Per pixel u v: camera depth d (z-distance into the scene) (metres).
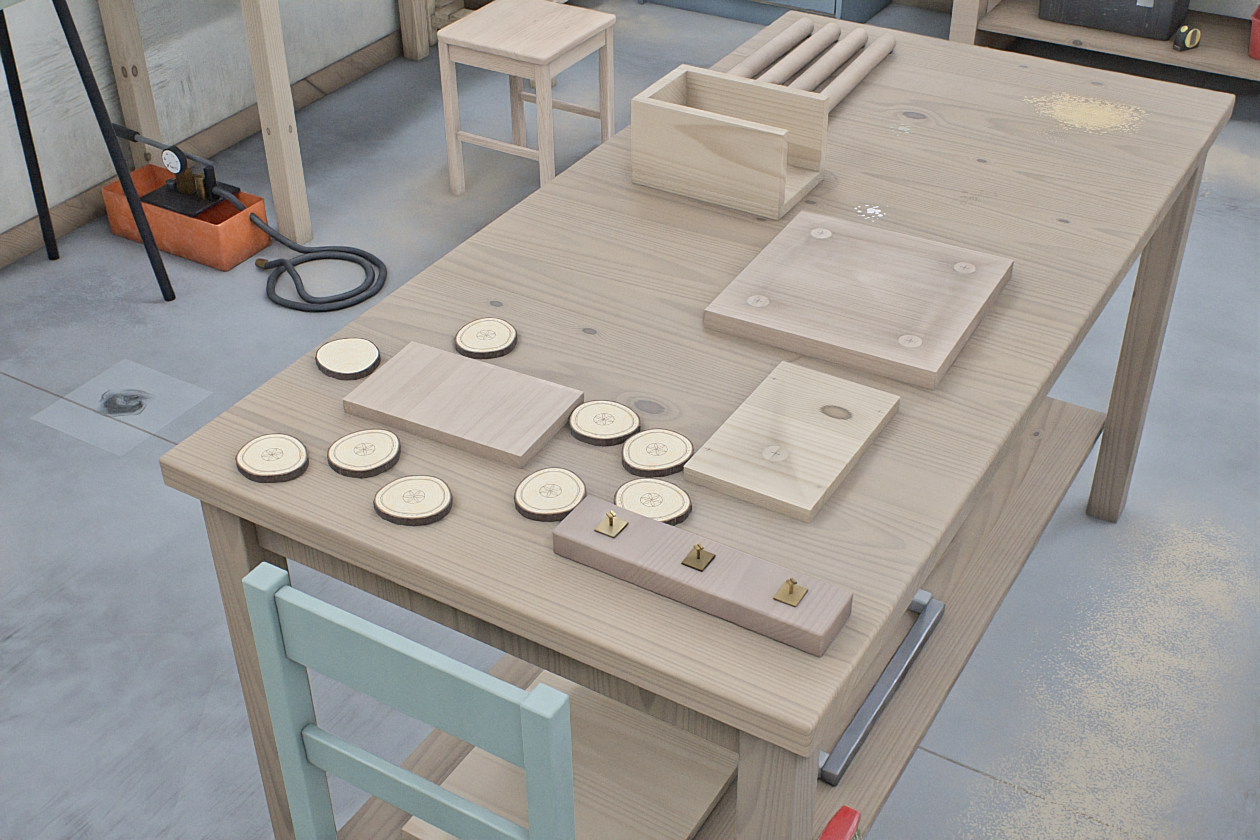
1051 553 2.820
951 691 2.533
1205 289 3.600
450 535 1.556
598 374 1.798
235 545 1.717
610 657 1.427
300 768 1.657
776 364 1.811
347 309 3.571
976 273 1.931
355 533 1.560
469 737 1.461
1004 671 2.570
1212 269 3.677
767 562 1.469
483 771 2.116
